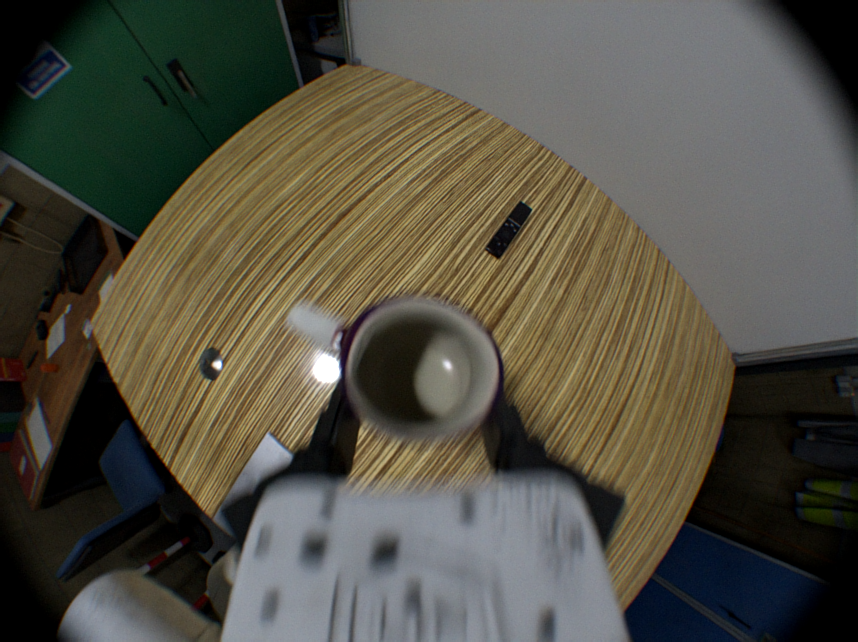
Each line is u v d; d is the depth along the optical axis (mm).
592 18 243
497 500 63
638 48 241
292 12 663
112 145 347
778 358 401
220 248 494
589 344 529
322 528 55
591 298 551
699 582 565
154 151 492
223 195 519
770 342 425
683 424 520
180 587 689
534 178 601
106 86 230
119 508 739
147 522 615
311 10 715
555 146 612
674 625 495
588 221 594
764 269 344
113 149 357
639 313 561
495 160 600
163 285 462
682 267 588
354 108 605
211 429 422
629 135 425
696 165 346
